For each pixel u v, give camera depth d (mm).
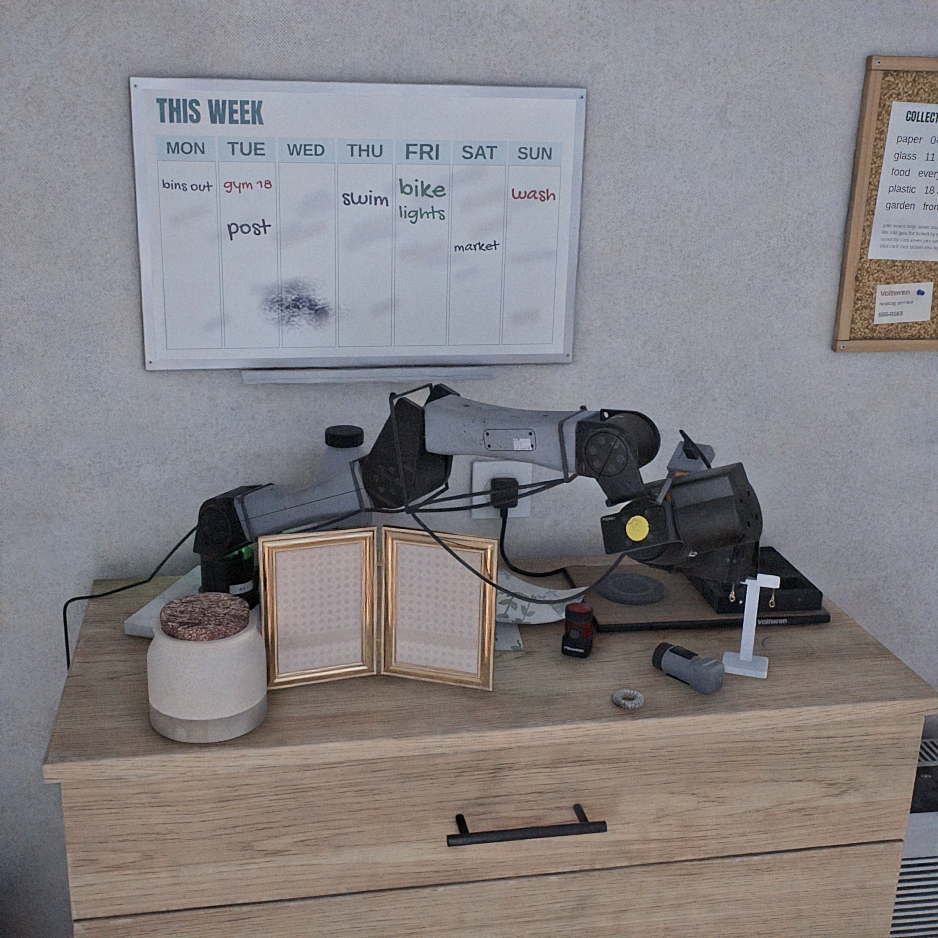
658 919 1316
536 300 1538
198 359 1482
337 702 1240
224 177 1421
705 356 1618
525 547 1656
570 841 1263
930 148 1576
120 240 1433
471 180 1476
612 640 1397
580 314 1568
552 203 1504
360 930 1248
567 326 1557
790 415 1669
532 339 1553
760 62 1510
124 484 1525
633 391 1615
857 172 1564
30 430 1482
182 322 1464
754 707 1250
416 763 1199
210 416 1519
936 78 1549
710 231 1566
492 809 1233
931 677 1851
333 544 1236
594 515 1660
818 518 1728
